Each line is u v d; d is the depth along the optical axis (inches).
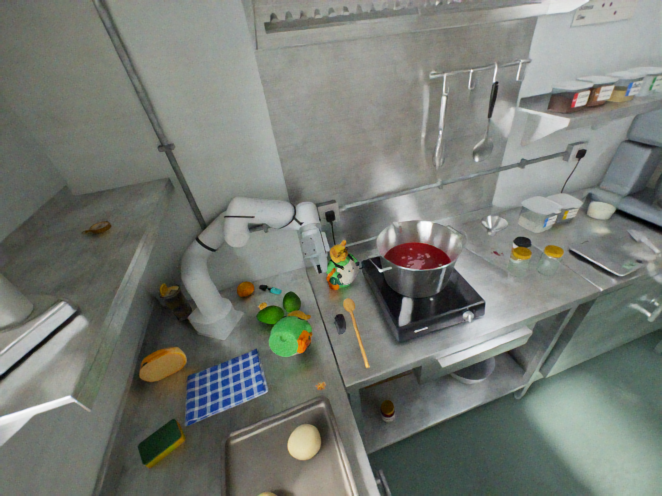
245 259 47.02
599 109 42.22
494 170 52.17
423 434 60.21
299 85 35.37
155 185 34.18
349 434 29.70
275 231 45.92
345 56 35.19
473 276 46.03
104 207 30.51
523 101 46.76
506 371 61.22
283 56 33.21
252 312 44.18
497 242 52.27
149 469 28.82
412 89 40.02
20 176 27.42
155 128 32.52
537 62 43.89
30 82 28.05
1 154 26.05
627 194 56.46
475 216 57.76
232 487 26.94
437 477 54.36
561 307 40.44
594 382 65.36
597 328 50.14
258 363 36.76
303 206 38.61
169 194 34.38
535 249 49.83
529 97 46.69
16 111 28.88
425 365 37.67
